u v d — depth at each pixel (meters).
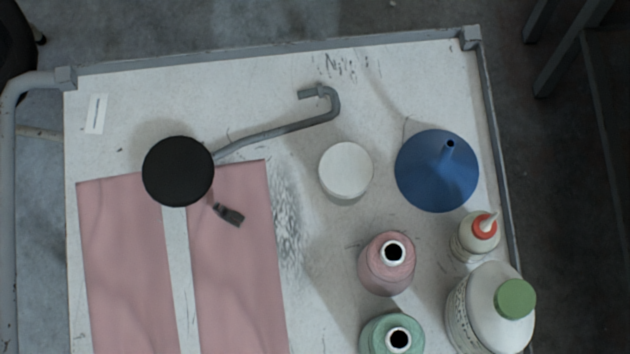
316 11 1.868
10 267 0.920
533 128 1.793
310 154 0.994
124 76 1.022
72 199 0.980
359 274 0.929
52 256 1.719
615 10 1.870
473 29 1.005
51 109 1.807
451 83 1.018
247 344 0.933
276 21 1.862
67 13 1.870
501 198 0.973
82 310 0.945
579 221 1.737
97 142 0.999
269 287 0.951
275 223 0.972
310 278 0.955
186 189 0.942
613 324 1.677
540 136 1.788
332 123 1.005
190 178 0.945
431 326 0.939
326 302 0.947
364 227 0.970
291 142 0.998
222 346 0.933
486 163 0.991
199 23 1.861
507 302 0.718
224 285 0.951
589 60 1.449
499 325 0.749
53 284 1.703
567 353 1.662
